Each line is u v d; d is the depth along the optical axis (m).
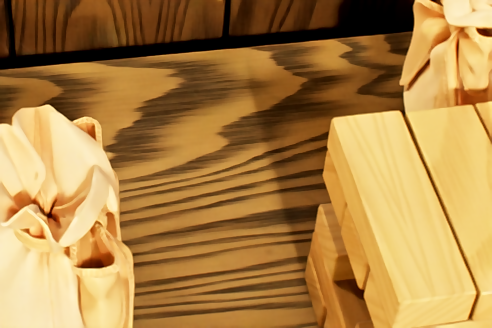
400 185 0.356
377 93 0.512
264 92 0.512
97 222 0.366
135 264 0.441
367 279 0.357
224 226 0.455
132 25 0.588
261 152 0.485
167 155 0.484
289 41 0.611
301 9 0.597
